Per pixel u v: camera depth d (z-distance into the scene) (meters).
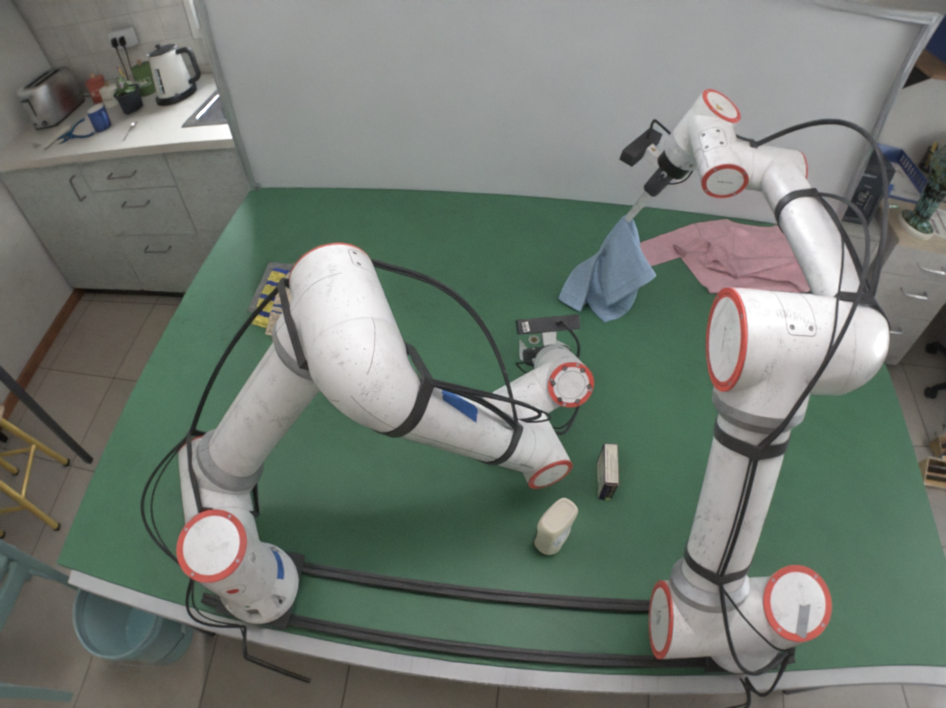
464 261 1.451
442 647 0.853
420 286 1.396
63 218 2.024
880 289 1.774
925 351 2.185
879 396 1.155
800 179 0.738
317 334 0.610
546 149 1.492
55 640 1.474
